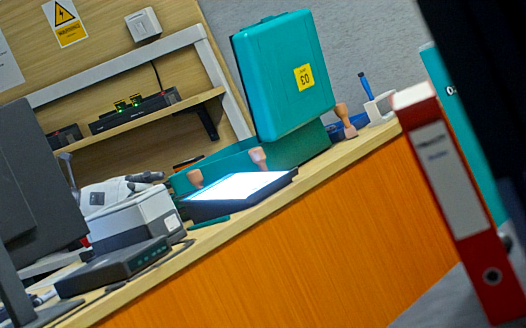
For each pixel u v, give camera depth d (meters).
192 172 3.522
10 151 2.760
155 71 4.482
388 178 3.656
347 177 3.497
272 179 3.312
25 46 4.703
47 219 2.782
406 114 1.745
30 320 2.652
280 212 3.217
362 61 4.151
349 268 3.374
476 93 1.215
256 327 3.011
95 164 4.713
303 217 3.286
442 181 1.753
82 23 4.566
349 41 4.151
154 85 4.507
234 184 3.320
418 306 2.042
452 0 1.200
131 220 3.023
